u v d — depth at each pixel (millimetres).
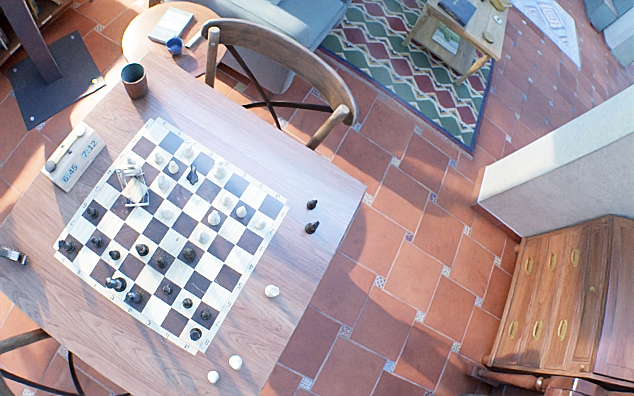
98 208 765
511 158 1843
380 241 1777
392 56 2240
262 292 823
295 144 976
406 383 1568
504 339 1632
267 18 1291
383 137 1995
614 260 1220
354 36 2199
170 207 821
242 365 752
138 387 663
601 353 1032
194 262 798
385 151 1967
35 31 1168
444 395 1599
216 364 735
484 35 1941
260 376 754
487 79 2505
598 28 4171
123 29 1736
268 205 897
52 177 694
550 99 2772
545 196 1589
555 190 1513
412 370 1599
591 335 1129
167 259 781
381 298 1679
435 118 2168
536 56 2957
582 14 4128
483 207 1962
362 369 1535
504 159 1914
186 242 807
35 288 655
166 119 889
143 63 920
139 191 809
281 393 1399
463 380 1656
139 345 697
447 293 1796
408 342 1643
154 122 876
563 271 1505
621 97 1130
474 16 2012
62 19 1639
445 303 1773
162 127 878
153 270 762
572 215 1574
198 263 800
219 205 860
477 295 1850
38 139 1413
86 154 763
